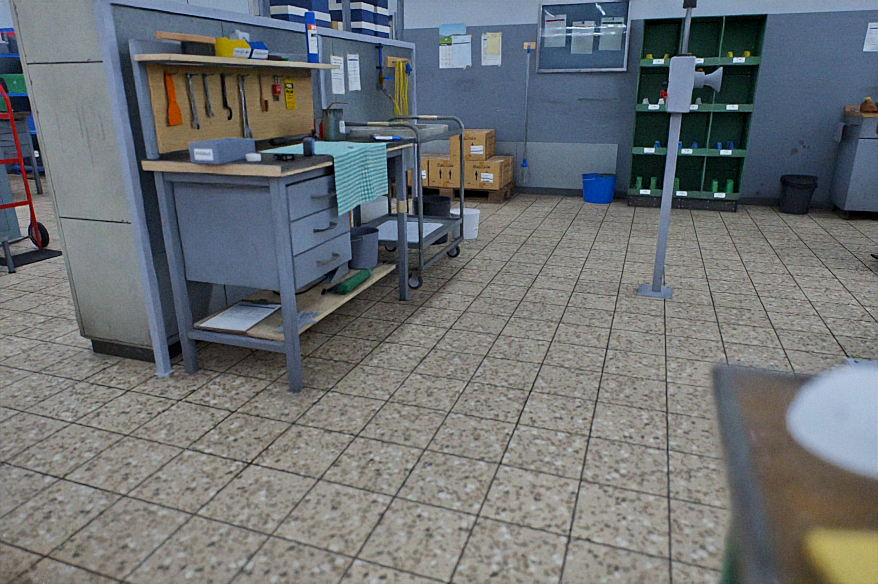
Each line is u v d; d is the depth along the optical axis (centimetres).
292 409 219.2
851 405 46.0
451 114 661.1
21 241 465.8
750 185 584.1
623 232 481.5
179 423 210.5
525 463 186.8
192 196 224.5
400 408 219.3
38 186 673.6
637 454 191.0
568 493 172.9
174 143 226.1
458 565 147.1
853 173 505.1
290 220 213.6
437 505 168.3
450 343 274.8
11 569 146.8
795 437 48.7
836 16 521.6
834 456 45.8
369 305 323.5
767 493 42.0
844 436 45.4
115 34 209.7
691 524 160.3
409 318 304.9
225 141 224.0
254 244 221.7
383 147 272.6
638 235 471.5
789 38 537.7
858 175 504.3
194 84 232.8
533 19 603.6
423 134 335.5
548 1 594.0
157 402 224.7
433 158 623.8
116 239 240.9
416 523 161.4
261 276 225.2
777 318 301.7
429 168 616.6
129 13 214.3
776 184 576.4
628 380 239.1
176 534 158.0
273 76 279.2
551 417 212.7
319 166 223.0
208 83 240.0
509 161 630.7
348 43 365.0
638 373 244.9
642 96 587.5
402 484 177.3
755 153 574.3
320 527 160.2
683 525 160.0
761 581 34.6
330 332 288.1
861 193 507.5
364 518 163.4
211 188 220.5
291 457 190.6
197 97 235.0
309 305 263.6
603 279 364.5
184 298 238.1
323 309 258.7
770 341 274.6
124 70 214.7
